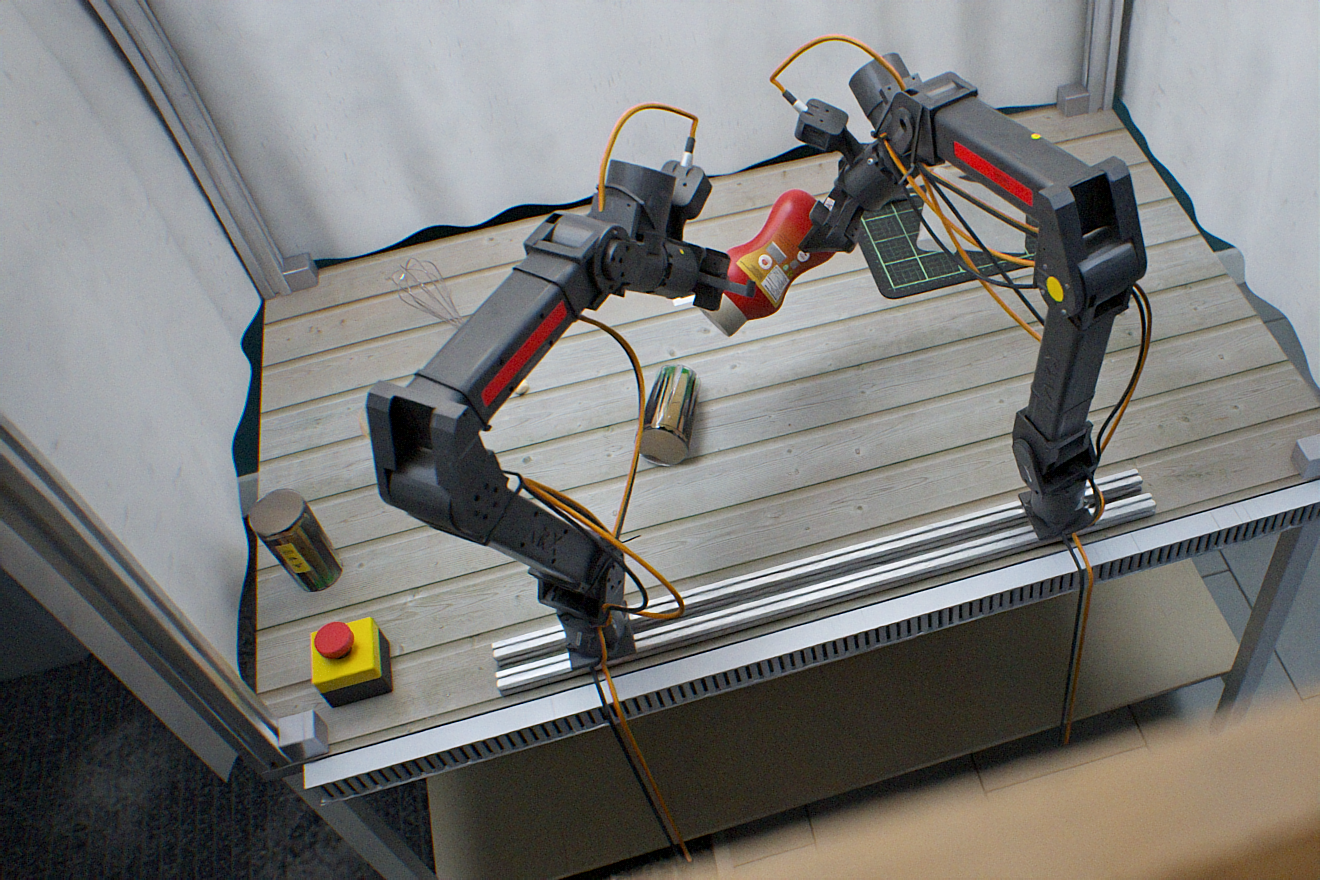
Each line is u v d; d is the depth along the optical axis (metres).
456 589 1.372
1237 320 1.609
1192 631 1.962
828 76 1.757
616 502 1.443
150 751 2.111
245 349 2.135
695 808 1.793
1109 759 0.157
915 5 1.714
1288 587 1.674
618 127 1.085
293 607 1.360
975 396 1.536
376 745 1.259
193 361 1.422
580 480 1.464
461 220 1.744
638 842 1.763
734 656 1.317
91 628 1.019
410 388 0.929
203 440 1.382
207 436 1.403
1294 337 2.680
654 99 1.695
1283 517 1.441
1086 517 1.385
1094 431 1.498
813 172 1.811
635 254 1.083
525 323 0.980
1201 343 1.585
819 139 1.262
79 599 1.003
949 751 1.841
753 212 1.758
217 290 1.564
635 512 1.434
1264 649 1.810
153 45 1.350
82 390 1.083
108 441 1.117
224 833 2.016
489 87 1.612
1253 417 1.507
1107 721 2.124
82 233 1.180
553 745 1.859
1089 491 1.415
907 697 1.898
